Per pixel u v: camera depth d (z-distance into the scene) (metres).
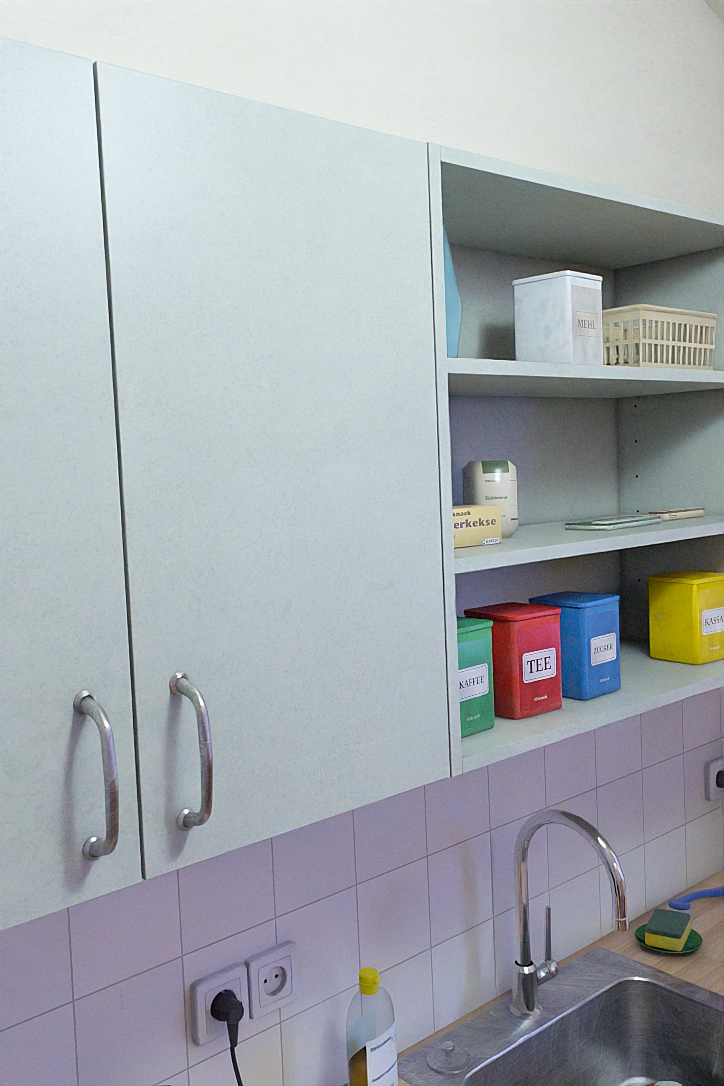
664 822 2.061
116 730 0.890
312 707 1.034
